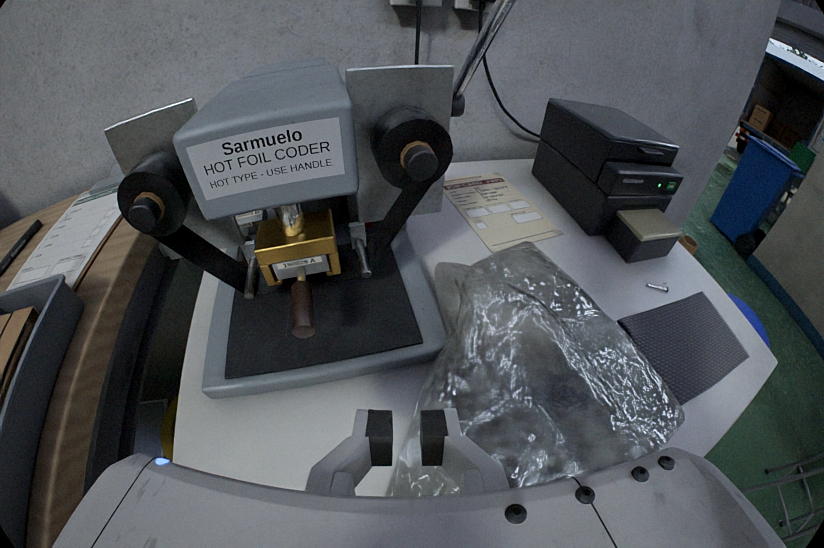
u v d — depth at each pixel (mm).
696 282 392
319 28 395
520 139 654
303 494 65
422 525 58
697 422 234
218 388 242
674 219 1139
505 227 466
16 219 353
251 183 180
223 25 340
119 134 162
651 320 338
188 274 657
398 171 222
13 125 246
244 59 392
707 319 334
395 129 197
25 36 169
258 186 183
